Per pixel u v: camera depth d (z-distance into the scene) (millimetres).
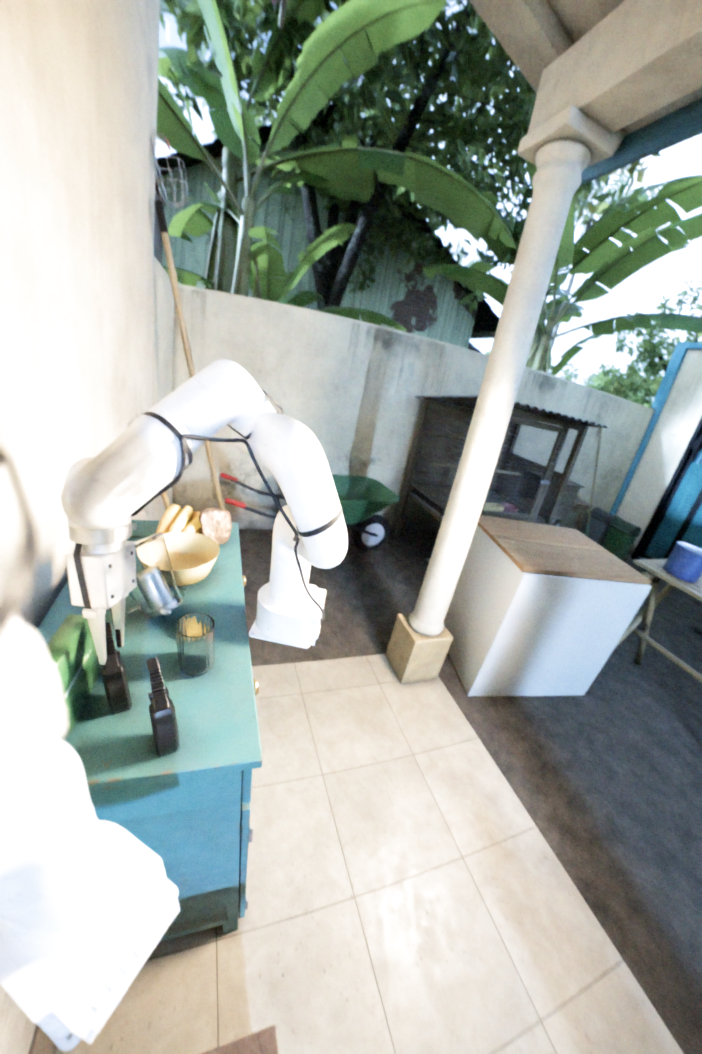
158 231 2061
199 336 2341
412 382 2956
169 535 924
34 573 76
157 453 397
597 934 933
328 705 1601
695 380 3609
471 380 3106
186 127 2251
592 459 4016
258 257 3017
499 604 1635
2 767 78
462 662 1898
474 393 3172
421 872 1043
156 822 519
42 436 680
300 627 714
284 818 1131
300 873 994
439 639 1718
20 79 472
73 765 223
